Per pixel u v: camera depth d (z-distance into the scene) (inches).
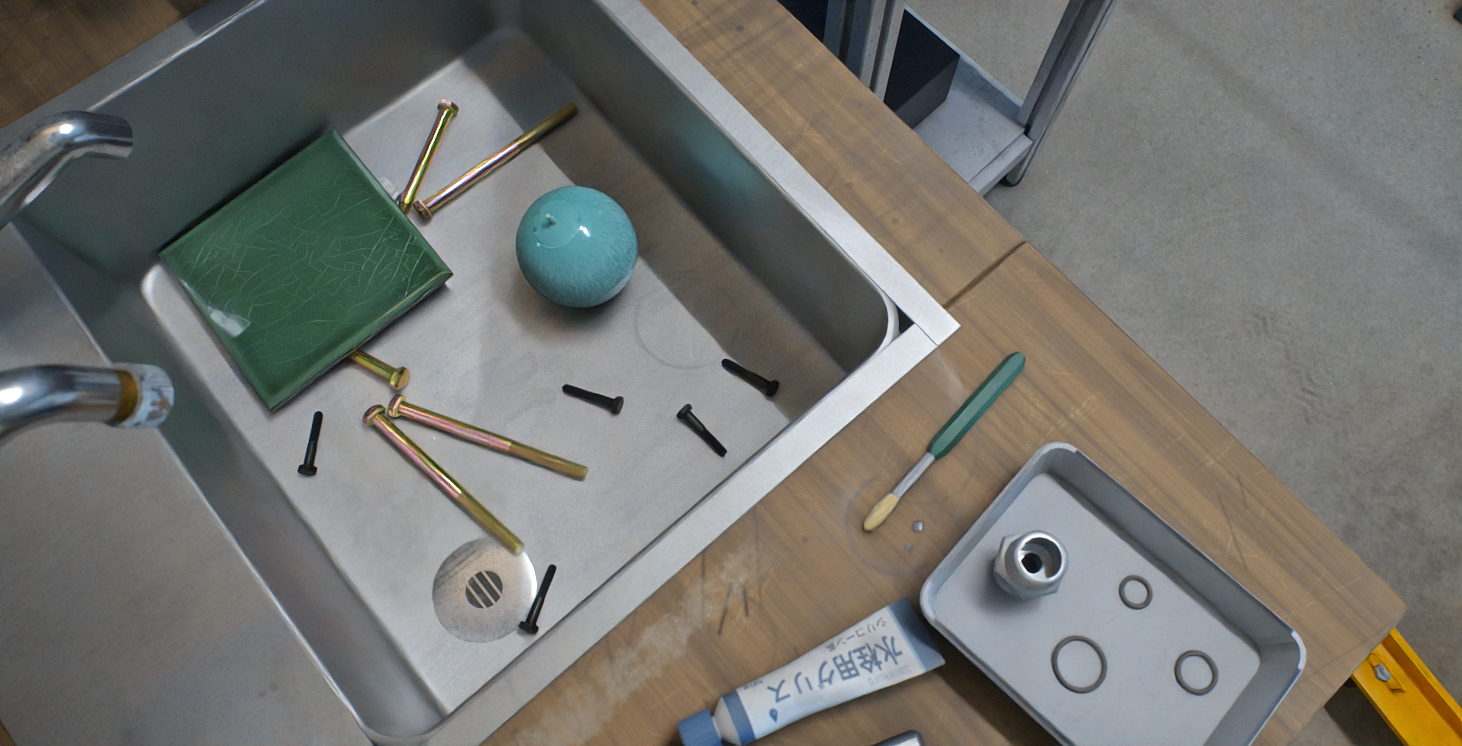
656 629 19.65
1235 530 20.35
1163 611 19.67
